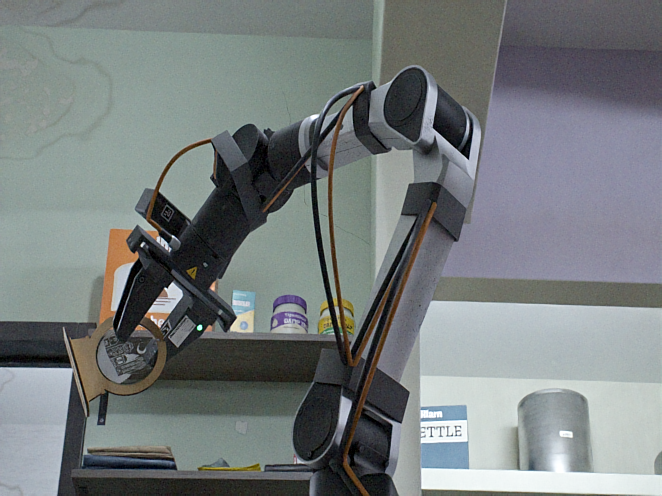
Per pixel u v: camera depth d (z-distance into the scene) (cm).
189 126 415.1
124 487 346.6
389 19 336.3
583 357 593.1
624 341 582.3
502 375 605.7
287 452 370.3
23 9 422.5
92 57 424.3
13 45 424.6
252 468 345.9
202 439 370.6
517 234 404.7
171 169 407.9
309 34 431.3
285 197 155.3
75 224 397.8
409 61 348.5
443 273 397.4
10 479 627.3
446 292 403.8
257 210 154.1
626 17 425.8
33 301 386.2
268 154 152.4
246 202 153.1
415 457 326.8
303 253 397.7
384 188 359.7
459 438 541.8
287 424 373.8
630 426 601.0
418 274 132.7
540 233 405.3
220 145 154.3
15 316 383.9
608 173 416.1
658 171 417.4
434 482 525.9
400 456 326.6
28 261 391.7
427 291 133.9
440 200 132.3
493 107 424.6
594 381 609.6
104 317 366.0
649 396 608.0
